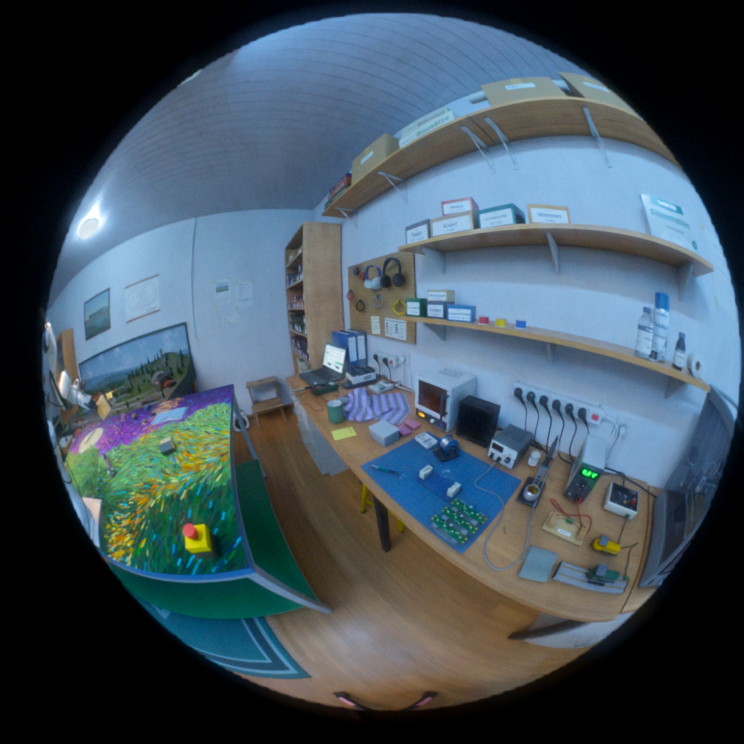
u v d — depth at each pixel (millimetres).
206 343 1783
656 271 206
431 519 453
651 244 148
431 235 752
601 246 356
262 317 2184
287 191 1533
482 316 682
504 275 733
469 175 674
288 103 371
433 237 735
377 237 1307
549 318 627
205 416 756
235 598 265
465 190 726
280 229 2011
